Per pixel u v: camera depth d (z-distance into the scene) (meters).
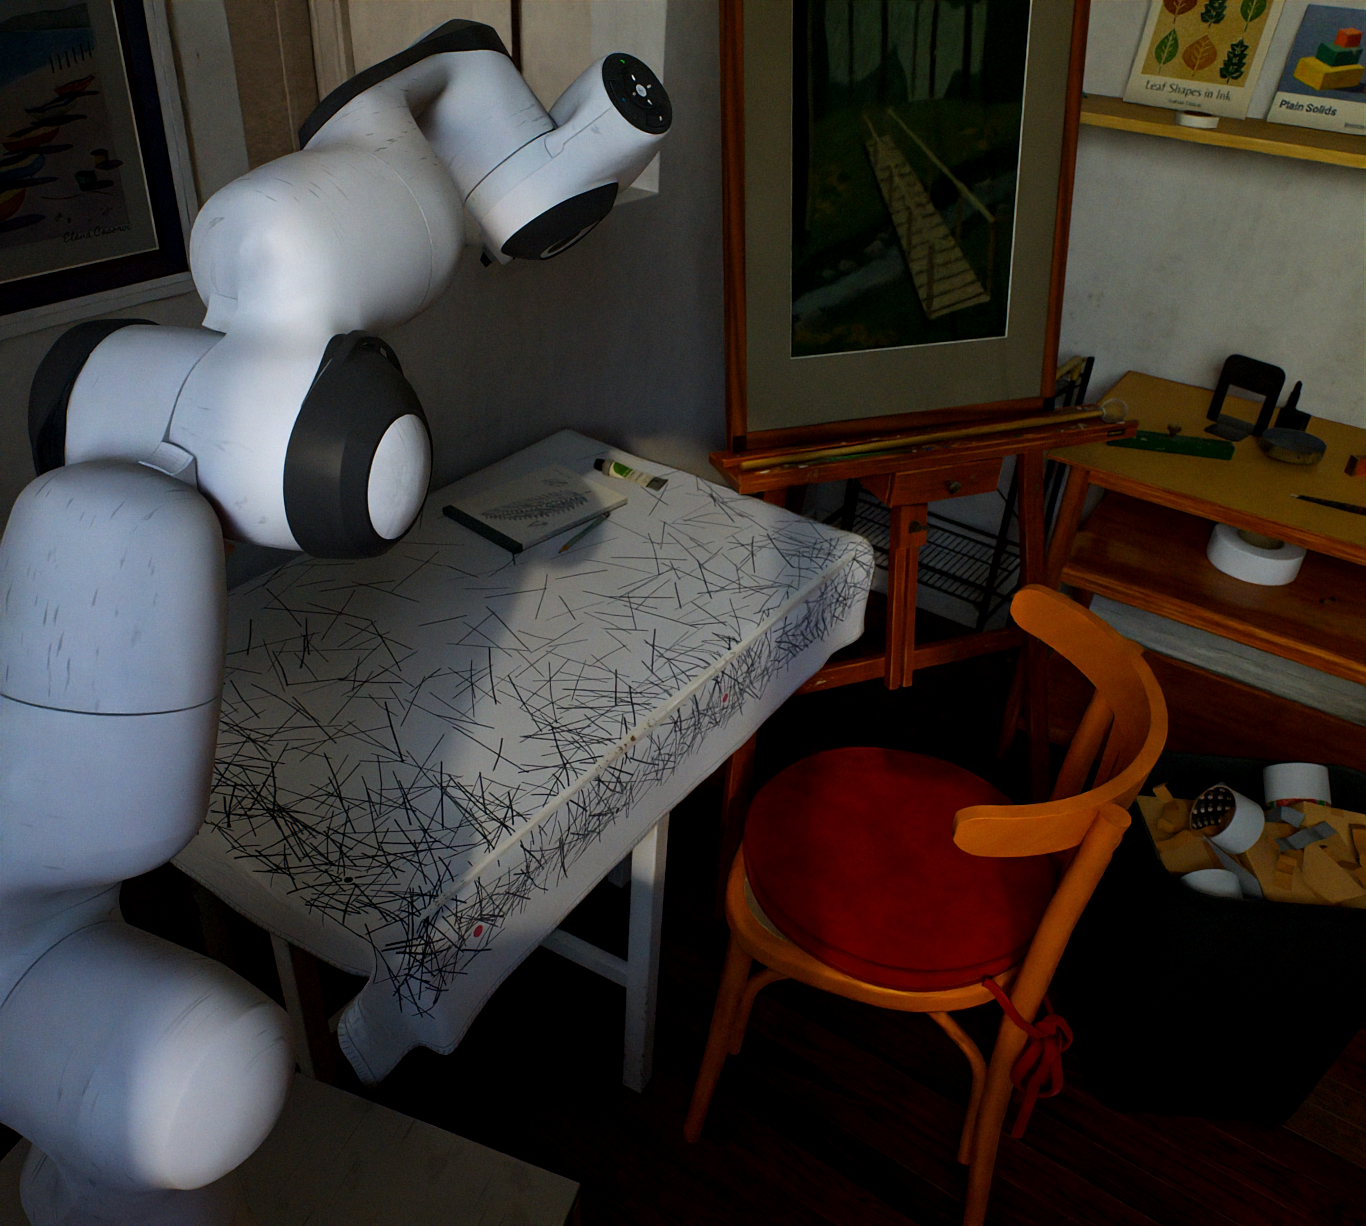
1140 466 1.896
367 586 1.374
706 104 1.915
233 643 1.260
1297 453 1.893
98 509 0.506
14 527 0.512
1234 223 2.114
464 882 0.991
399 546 1.457
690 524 1.552
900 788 1.527
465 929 1.009
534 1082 1.692
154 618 0.520
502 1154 0.905
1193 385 2.281
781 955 1.343
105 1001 0.552
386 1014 0.964
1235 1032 1.563
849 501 2.721
